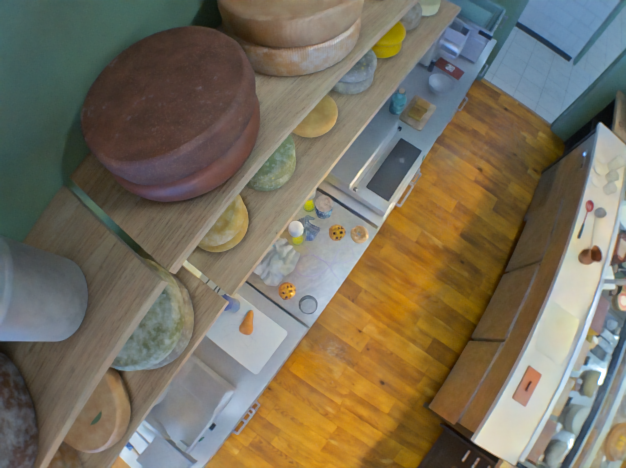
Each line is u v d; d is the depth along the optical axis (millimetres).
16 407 416
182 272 960
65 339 502
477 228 2539
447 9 1277
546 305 1484
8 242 364
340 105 1110
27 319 375
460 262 2466
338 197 1659
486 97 2909
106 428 763
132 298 522
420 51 1188
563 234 1731
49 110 464
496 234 2522
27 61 368
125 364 745
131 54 489
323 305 1518
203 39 489
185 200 568
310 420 2180
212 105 447
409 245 2511
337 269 1562
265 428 2167
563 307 1477
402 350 2301
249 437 2148
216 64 471
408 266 2467
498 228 2536
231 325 1482
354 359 2293
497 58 3075
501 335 1780
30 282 378
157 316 778
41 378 480
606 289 1683
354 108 1106
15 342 498
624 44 3350
